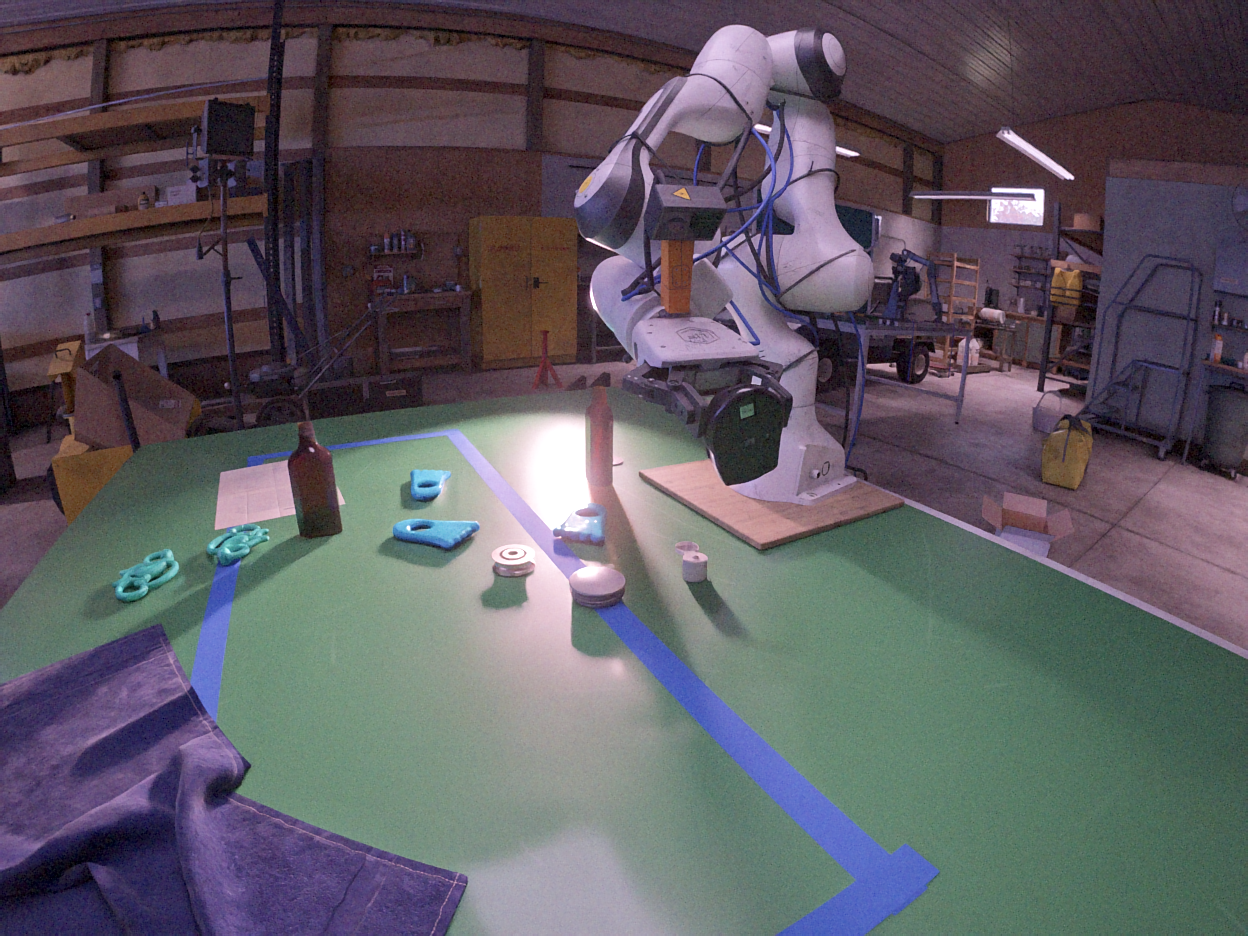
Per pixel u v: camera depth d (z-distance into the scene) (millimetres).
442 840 320
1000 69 6247
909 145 9167
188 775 290
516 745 411
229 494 859
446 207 5848
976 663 489
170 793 300
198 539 698
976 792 342
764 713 448
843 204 4574
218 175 1876
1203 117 5232
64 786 277
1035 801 321
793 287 776
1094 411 4097
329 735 398
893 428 4225
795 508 837
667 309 575
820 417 4476
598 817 349
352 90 5041
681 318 581
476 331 6182
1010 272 9098
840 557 712
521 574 662
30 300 3885
